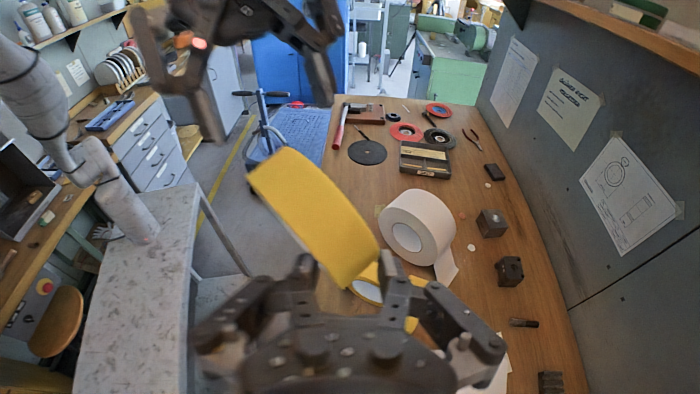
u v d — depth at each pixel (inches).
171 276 22.94
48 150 12.97
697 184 9.10
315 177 6.09
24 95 9.30
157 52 4.92
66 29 37.71
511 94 31.44
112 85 47.74
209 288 47.87
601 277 16.11
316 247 5.83
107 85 47.85
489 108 38.33
